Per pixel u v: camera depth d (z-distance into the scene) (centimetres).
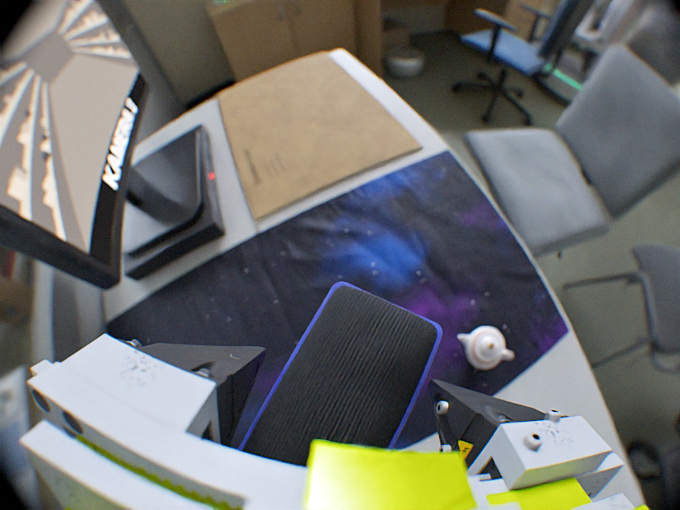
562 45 86.3
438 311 35.5
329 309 13.3
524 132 82.8
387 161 44.5
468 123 144.6
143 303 38.1
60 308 28.1
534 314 34.1
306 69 56.4
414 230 39.8
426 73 165.2
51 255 14.9
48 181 14.6
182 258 40.7
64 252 16.0
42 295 27.0
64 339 26.7
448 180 42.6
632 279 62.6
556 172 75.4
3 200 10.0
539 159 77.9
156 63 118.7
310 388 11.0
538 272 36.2
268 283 38.2
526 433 6.3
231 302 37.5
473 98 153.8
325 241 39.9
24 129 11.8
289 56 133.5
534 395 30.1
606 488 22.1
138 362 5.8
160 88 119.1
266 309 36.9
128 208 38.7
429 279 37.1
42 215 13.7
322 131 47.5
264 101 52.6
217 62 148.6
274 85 54.8
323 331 12.5
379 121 47.7
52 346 23.9
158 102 111.4
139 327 36.6
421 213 40.7
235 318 36.7
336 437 9.9
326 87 52.7
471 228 39.4
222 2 96.6
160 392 5.2
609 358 69.1
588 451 5.1
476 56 176.7
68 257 16.5
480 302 35.4
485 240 38.6
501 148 79.8
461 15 162.2
